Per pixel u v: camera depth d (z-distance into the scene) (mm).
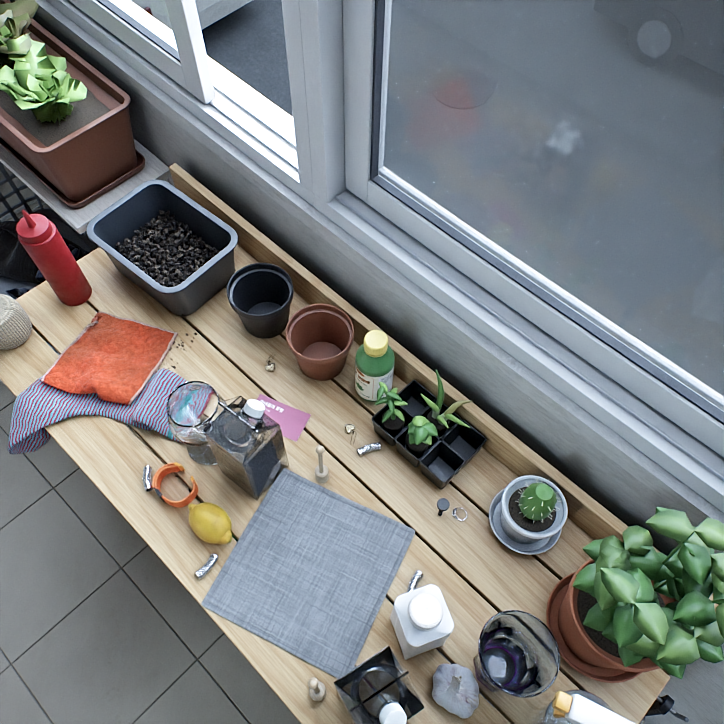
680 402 798
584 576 759
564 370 875
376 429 1043
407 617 807
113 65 1230
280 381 1108
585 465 936
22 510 1831
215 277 1151
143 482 1016
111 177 1306
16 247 1680
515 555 968
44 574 1748
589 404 864
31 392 1076
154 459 1043
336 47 820
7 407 1981
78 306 1184
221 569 960
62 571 1751
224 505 1006
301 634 916
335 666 898
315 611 930
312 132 924
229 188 1207
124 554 1770
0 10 1259
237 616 929
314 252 1122
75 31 1264
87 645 1665
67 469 1886
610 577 698
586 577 758
